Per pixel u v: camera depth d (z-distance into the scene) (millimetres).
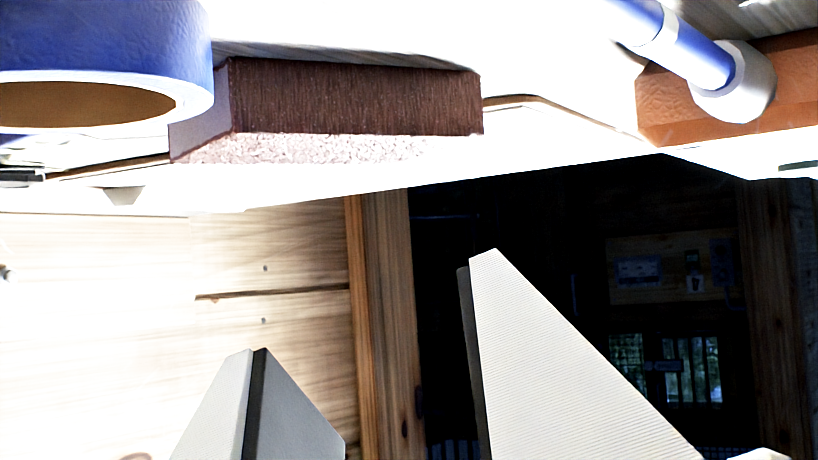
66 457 778
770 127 331
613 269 4395
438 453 9047
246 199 676
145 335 863
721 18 305
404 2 262
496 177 4652
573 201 4430
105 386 819
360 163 403
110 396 823
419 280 4732
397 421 1156
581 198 4483
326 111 321
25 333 730
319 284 1096
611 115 483
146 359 861
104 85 283
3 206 693
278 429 112
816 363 3986
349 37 295
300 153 361
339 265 1131
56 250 762
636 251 4339
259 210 1016
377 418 1120
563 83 392
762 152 374
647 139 356
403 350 1183
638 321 4347
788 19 313
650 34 236
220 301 951
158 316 848
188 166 516
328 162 392
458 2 266
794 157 401
